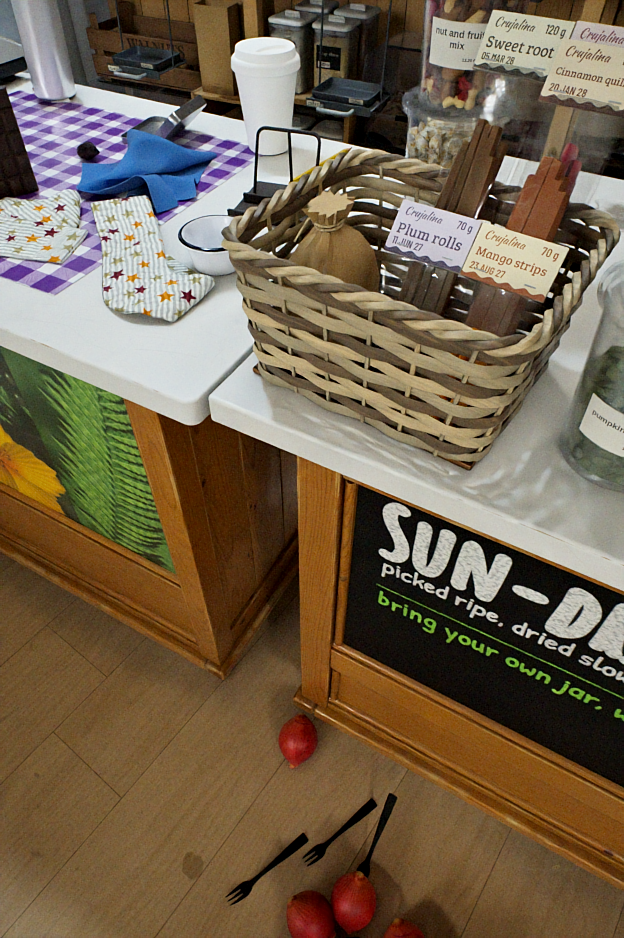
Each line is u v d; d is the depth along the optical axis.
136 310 0.601
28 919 0.961
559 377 0.554
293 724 1.093
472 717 0.821
